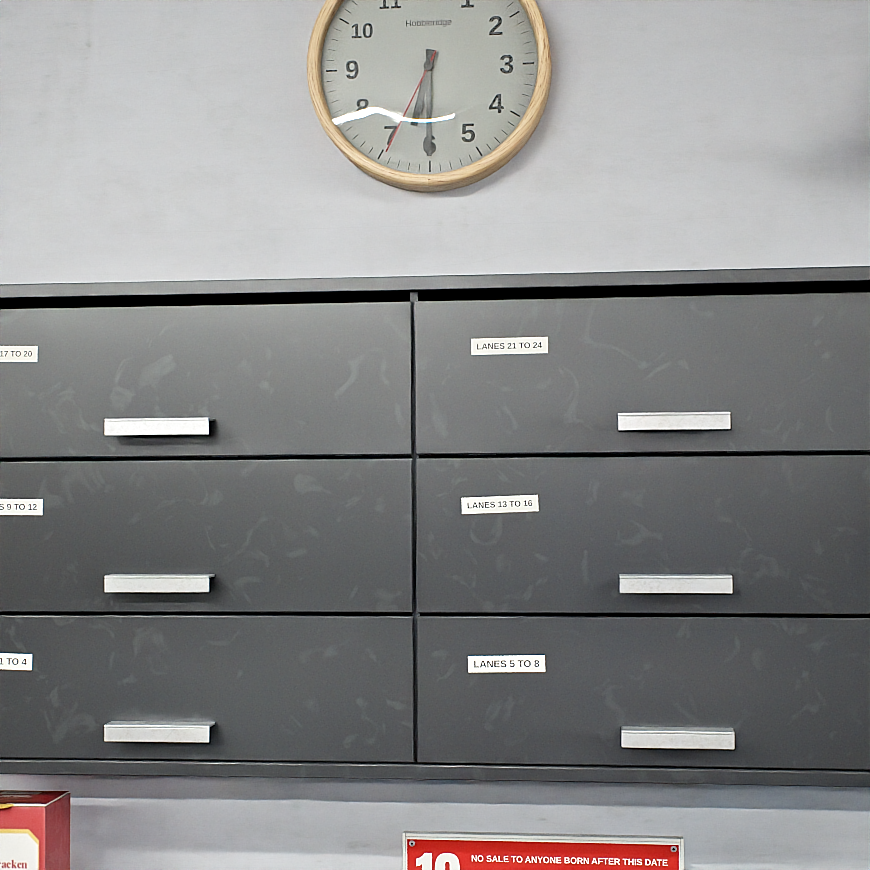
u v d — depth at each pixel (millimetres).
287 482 1785
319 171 1991
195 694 1791
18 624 1816
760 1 1935
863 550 1711
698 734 1699
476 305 1766
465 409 1764
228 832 1982
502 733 1750
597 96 1954
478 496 1760
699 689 1727
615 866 1910
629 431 1743
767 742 1717
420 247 1974
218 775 1782
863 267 1716
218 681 1788
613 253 1947
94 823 2002
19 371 1824
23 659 1814
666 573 1734
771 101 1930
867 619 1709
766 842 1907
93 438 1812
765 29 1933
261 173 2000
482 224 1966
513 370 1759
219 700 1787
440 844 1935
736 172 1932
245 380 1794
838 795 1899
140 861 1994
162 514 1801
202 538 1795
